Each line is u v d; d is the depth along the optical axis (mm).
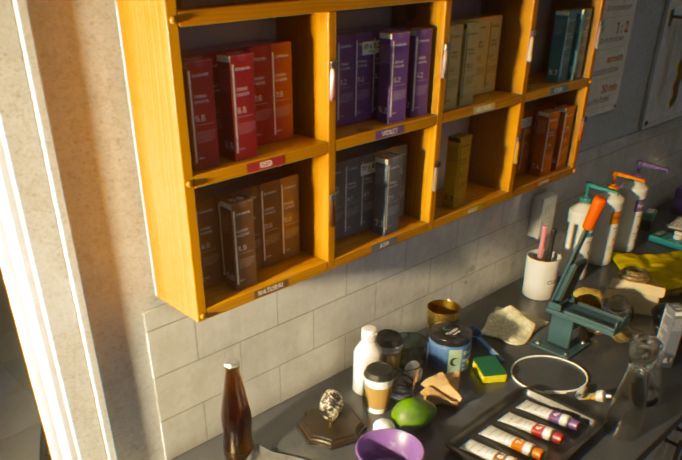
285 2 979
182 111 939
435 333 1587
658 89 2160
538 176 1671
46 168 969
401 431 1329
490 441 1387
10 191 961
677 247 2196
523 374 1601
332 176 1179
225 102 1013
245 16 945
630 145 2199
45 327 1080
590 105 1933
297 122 1181
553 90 1535
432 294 1761
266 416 1486
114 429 1253
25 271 1022
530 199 1906
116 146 1040
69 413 1158
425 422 1403
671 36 2081
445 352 1575
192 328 1272
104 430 1213
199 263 1062
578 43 1550
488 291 1948
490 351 1667
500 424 1434
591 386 1552
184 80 945
